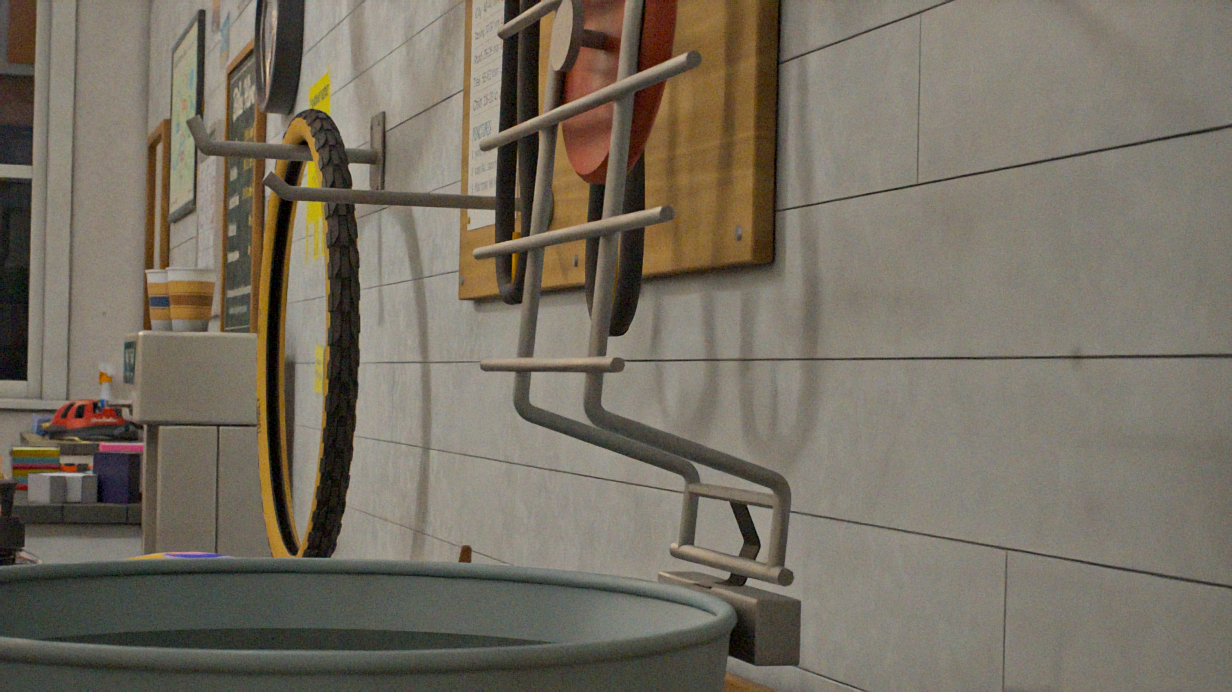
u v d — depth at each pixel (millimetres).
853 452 1354
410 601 1300
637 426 1061
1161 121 1014
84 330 6530
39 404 6456
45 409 6467
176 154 5513
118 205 6559
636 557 1777
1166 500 1002
